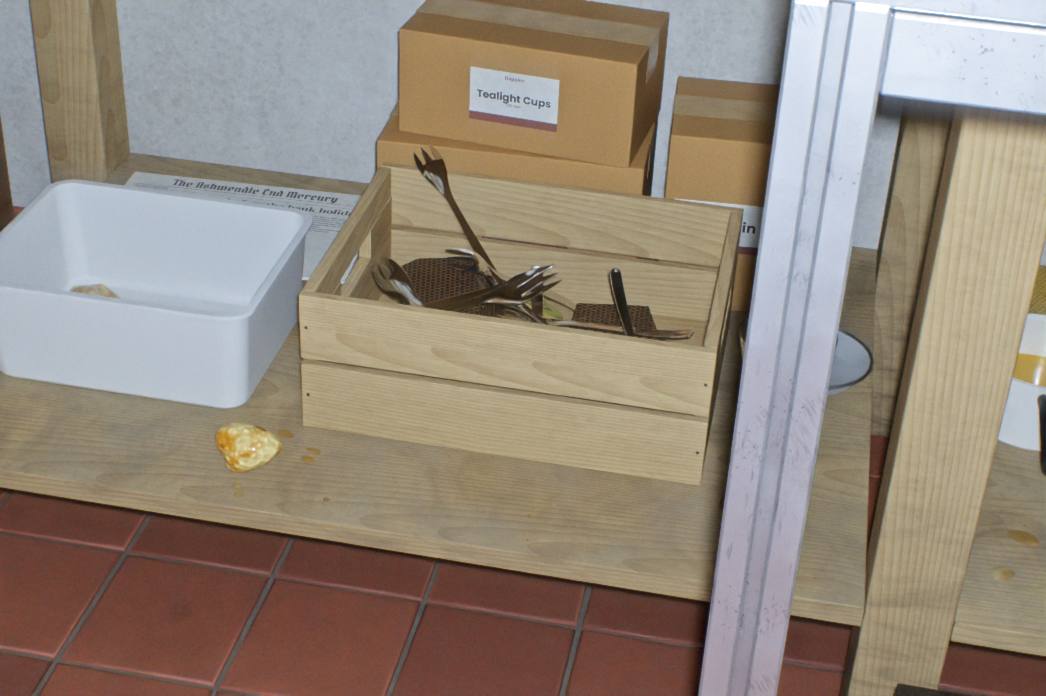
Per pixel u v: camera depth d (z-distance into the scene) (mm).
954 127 1133
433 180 1615
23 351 1502
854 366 1583
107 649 1516
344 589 1606
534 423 1433
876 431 1857
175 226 1629
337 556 1643
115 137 1889
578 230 1624
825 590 1324
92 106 1835
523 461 1453
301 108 1882
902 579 1286
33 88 1936
